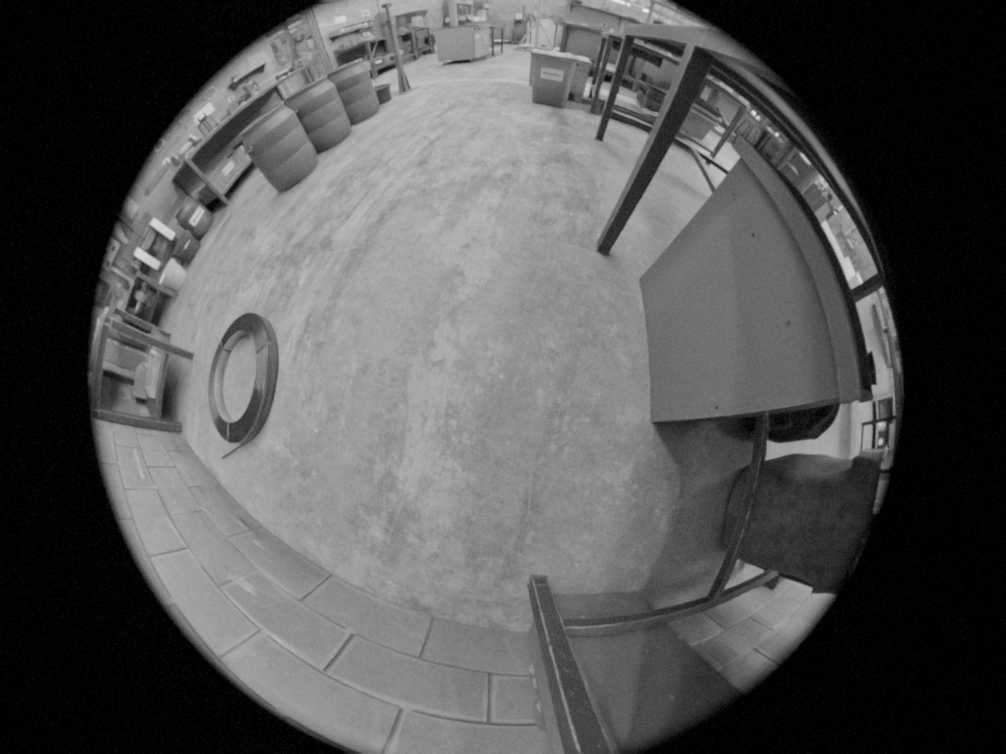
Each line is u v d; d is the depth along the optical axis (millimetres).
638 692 130
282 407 712
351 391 727
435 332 766
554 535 639
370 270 819
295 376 736
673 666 171
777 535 303
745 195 250
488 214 869
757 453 449
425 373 739
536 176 929
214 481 600
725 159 1238
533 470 682
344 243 854
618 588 583
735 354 367
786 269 203
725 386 395
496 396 726
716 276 411
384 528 638
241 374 737
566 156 980
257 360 690
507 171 936
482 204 882
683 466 672
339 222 885
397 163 973
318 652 220
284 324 780
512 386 732
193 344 776
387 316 778
